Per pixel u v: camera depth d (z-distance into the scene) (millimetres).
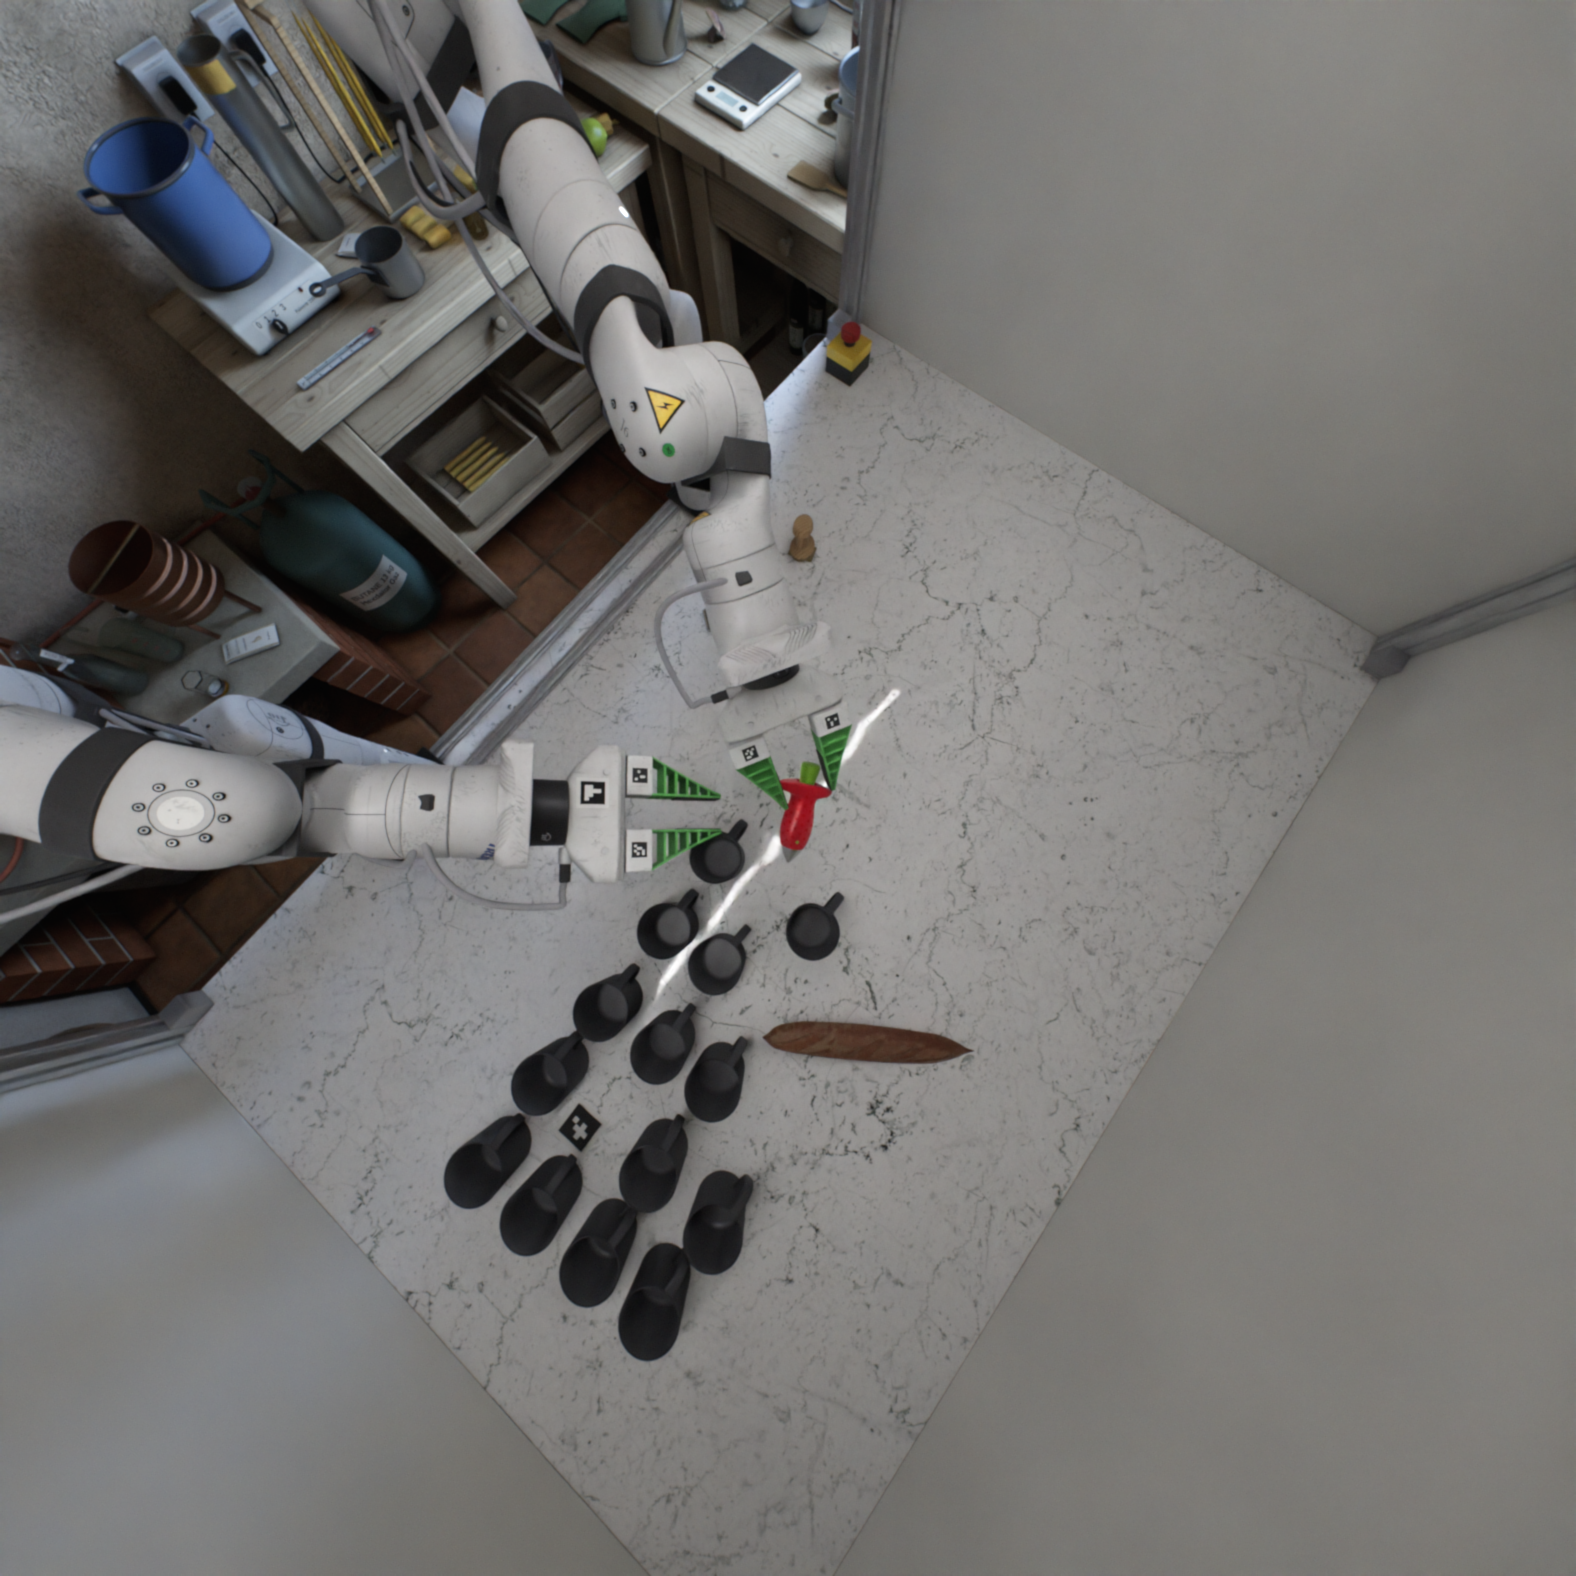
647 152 1226
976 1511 568
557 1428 695
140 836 257
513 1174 759
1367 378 672
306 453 1545
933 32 679
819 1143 760
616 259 288
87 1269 556
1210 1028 719
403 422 1234
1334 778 829
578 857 391
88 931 1539
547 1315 722
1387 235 577
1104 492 977
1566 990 448
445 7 297
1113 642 914
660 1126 742
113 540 1175
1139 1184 657
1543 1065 430
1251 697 888
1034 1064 776
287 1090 788
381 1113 779
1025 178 733
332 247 1168
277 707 601
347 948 830
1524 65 462
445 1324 722
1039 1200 740
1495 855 563
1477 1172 422
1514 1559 308
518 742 333
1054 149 692
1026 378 946
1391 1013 547
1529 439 626
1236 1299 499
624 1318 660
